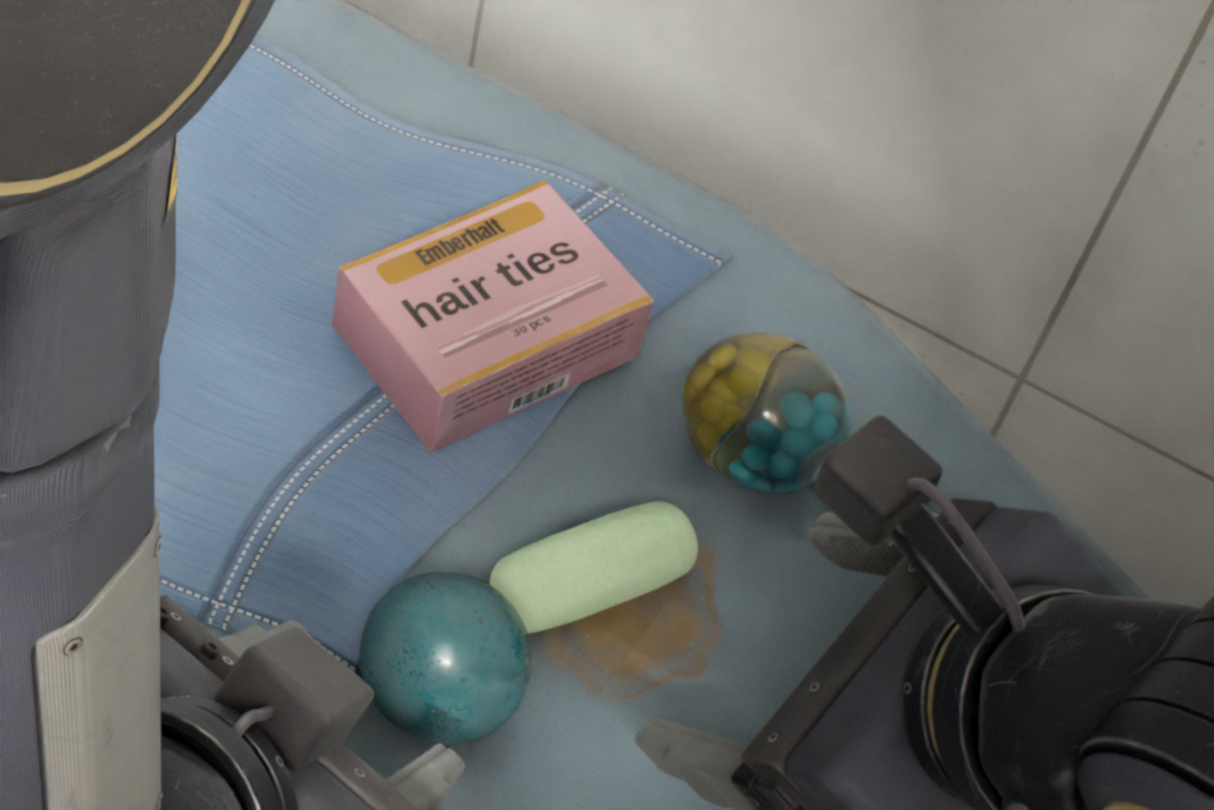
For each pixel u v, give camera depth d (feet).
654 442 3.034
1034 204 3.049
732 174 3.396
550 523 2.948
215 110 3.463
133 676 1.361
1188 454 3.139
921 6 2.972
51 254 1.029
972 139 3.052
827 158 3.248
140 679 1.375
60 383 1.091
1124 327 3.076
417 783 2.196
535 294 3.030
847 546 2.464
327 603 2.859
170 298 1.185
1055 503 2.969
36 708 1.299
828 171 3.262
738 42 3.225
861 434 1.964
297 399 3.085
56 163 0.930
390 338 2.996
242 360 3.133
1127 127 2.874
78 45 0.888
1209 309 2.963
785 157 3.302
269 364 3.128
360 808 1.987
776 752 2.137
